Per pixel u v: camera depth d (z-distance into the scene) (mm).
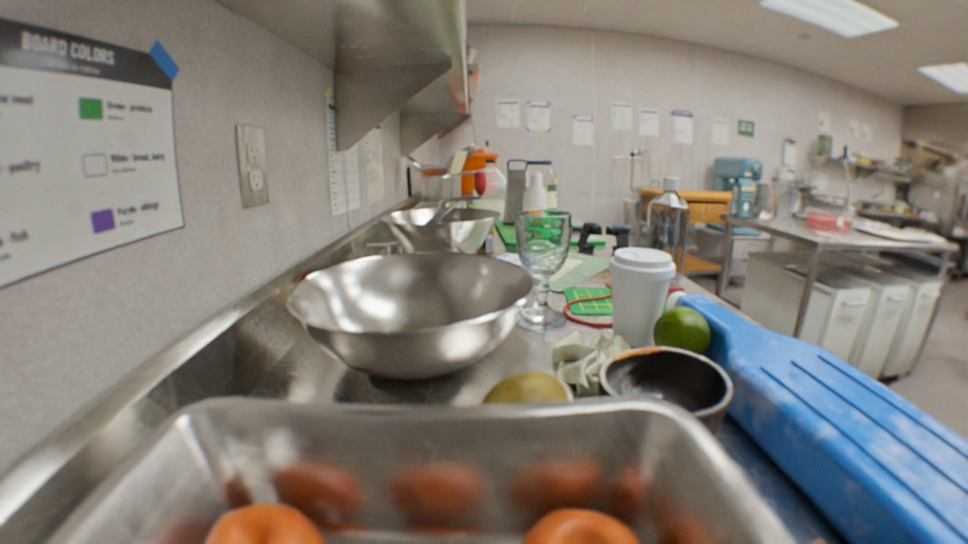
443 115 1553
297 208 614
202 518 175
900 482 139
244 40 399
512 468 211
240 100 414
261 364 411
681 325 399
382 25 503
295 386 399
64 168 176
